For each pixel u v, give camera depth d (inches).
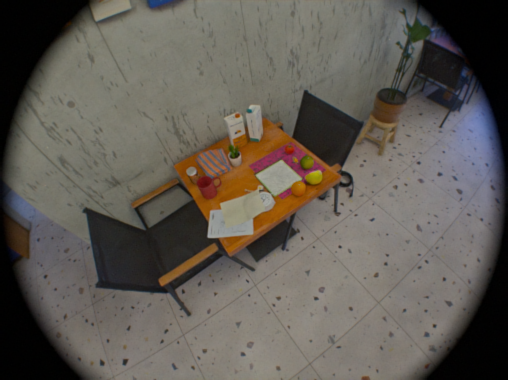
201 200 44.43
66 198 41.31
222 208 42.56
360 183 76.49
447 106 94.35
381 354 47.12
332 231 67.62
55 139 33.59
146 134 43.28
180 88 41.15
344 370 46.56
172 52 36.02
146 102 39.21
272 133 53.56
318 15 46.26
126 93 36.15
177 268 40.45
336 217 70.18
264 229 38.99
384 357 46.59
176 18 32.68
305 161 43.67
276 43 45.82
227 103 49.33
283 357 50.17
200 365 51.08
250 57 44.86
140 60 34.00
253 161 48.89
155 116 41.96
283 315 55.88
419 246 60.75
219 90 46.10
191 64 39.27
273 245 66.70
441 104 95.63
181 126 46.64
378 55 67.72
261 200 40.32
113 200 48.51
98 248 37.77
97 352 54.36
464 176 71.90
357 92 74.96
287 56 49.64
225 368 50.16
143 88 37.28
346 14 49.93
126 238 47.73
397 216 67.32
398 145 84.53
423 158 79.16
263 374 48.50
